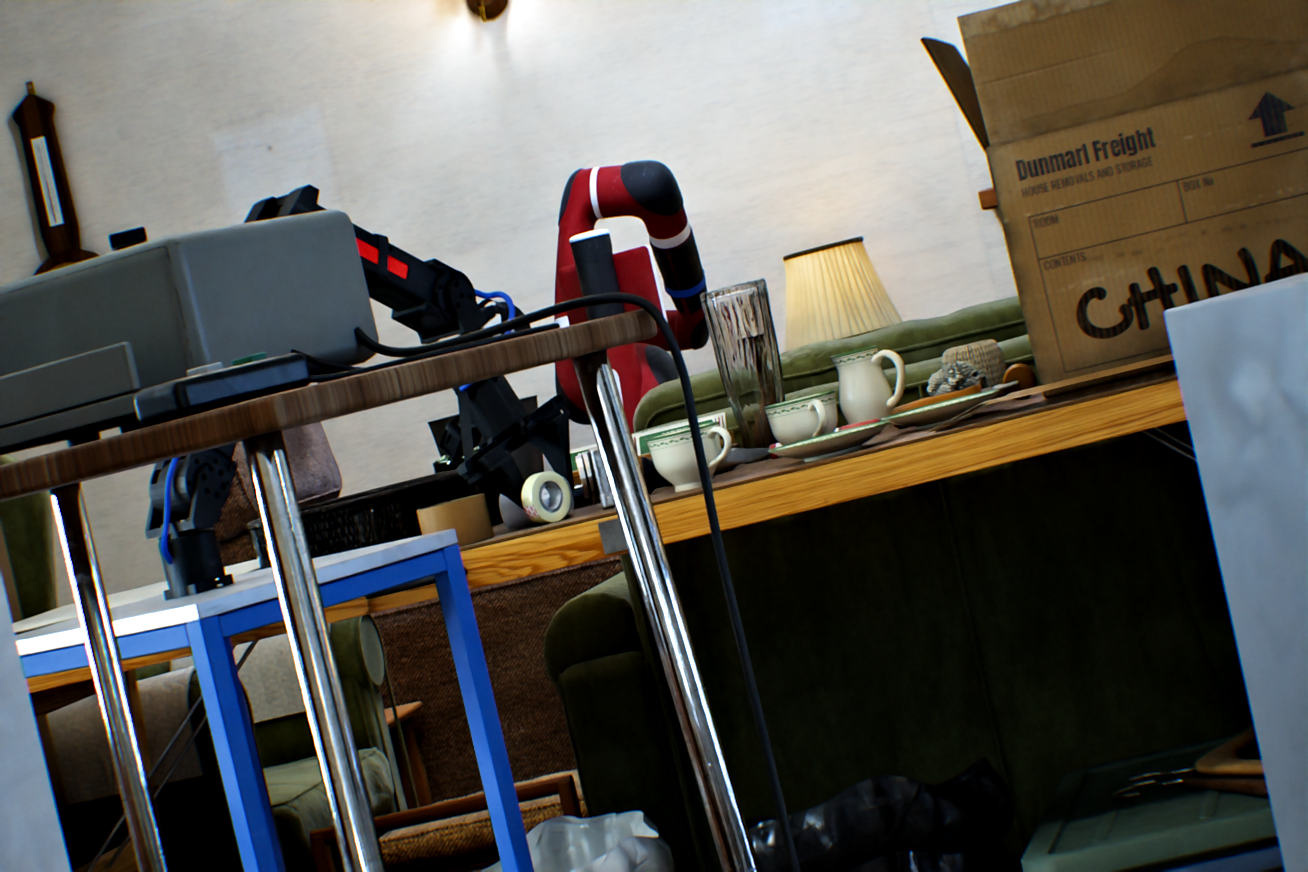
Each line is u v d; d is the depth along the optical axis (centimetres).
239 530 614.0
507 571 386.4
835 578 444.0
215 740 339.5
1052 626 438.5
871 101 772.9
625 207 726.9
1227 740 407.4
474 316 394.5
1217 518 171.9
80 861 458.2
